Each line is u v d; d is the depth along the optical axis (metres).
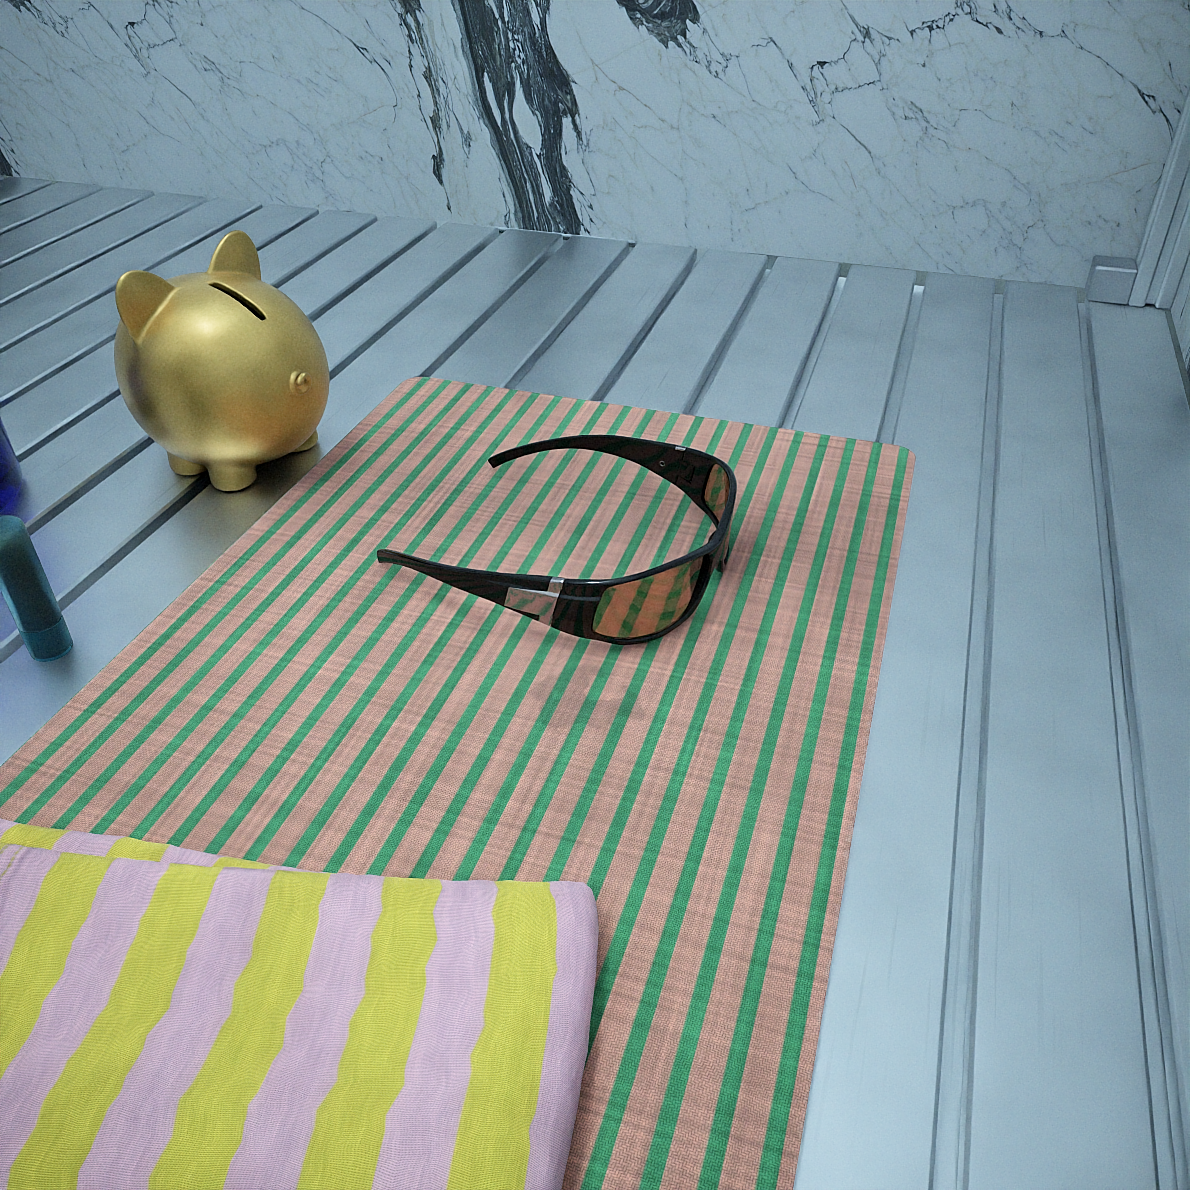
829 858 0.382
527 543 0.543
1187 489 0.585
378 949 0.333
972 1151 0.303
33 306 0.804
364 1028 0.311
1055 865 0.383
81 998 0.322
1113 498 0.580
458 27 0.850
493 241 0.911
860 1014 0.337
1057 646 0.480
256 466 0.612
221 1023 0.313
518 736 0.433
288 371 0.553
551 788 0.410
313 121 0.937
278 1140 0.279
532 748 0.427
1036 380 0.693
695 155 0.851
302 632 0.487
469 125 0.895
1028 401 0.669
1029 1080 0.320
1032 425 0.645
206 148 0.986
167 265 0.871
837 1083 0.319
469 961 0.328
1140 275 0.774
